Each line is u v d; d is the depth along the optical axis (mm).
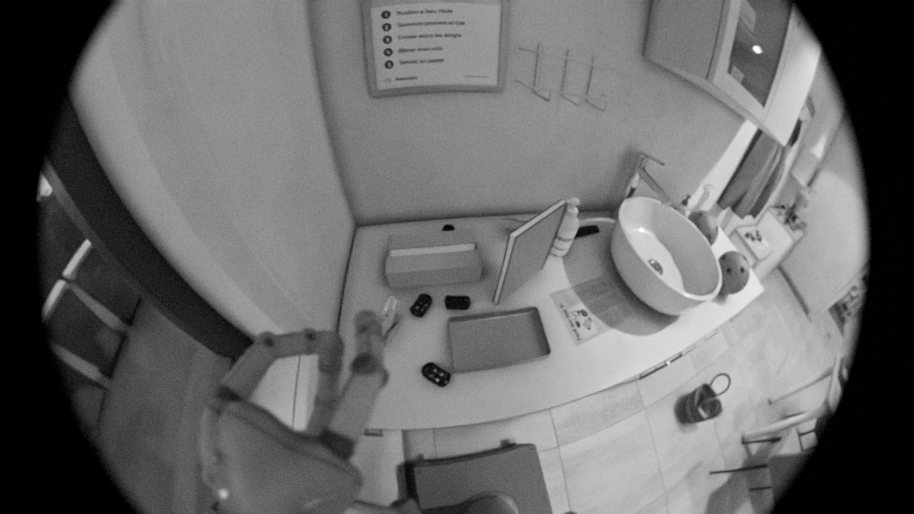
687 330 454
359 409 121
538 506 498
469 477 608
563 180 709
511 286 536
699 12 179
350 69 424
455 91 499
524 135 595
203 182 160
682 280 543
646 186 748
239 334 294
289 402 270
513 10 359
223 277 200
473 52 426
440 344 490
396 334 503
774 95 195
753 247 940
